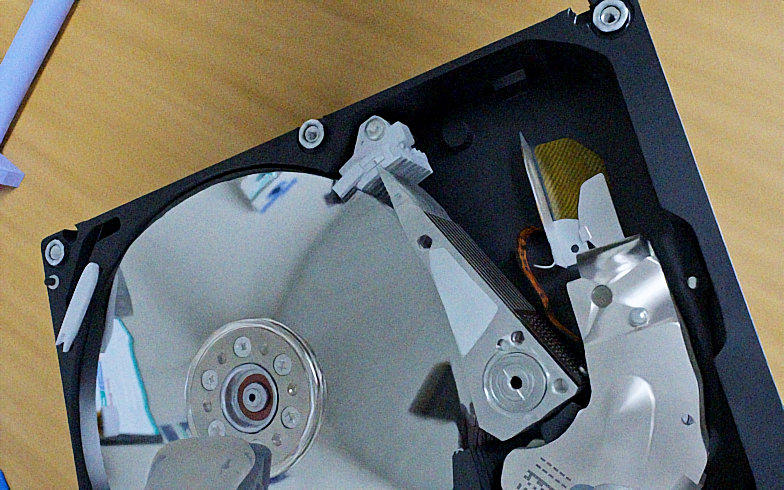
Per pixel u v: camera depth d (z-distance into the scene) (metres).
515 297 0.158
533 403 0.142
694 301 0.141
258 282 0.169
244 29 0.206
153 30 0.218
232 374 0.166
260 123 0.200
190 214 0.178
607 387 0.138
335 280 0.162
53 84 0.231
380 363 0.156
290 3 0.201
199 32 0.211
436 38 0.183
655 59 0.139
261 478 0.094
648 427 0.135
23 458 0.220
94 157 0.222
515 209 0.167
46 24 0.224
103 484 0.180
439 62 0.182
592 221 0.159
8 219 0.232
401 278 0.156
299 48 0.198
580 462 0.139
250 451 0.094
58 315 0.188
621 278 0.140
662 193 0.136
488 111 0.172
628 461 0.136
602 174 0.160
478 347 0.147
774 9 0.155
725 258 0.131
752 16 0.156
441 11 0.184
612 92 0.162
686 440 0.132
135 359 0.180
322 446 0.159
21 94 0.229
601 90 0.163
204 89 0.209
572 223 0.162
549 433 0.148
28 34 0.224
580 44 0.145
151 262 0.181
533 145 0.167
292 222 0.167
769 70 0.154
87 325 0.187
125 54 0.221
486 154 0.171
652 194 0.156
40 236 0.227
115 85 0.221
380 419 0.154
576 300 0.143
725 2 0.159
